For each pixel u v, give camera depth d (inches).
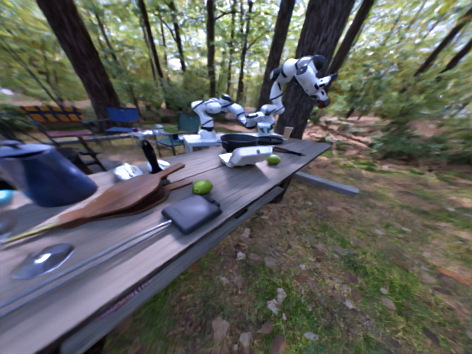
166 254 10.37
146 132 99.83
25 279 8.59
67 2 93.89
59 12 93.76
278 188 47.18
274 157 25.86
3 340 6.44
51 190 13.11
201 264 34.25
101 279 8.77
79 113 99.20
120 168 19.77
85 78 118.84
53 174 12.66
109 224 12.59
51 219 12.80
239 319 25.80
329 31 63.51
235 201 16.38
